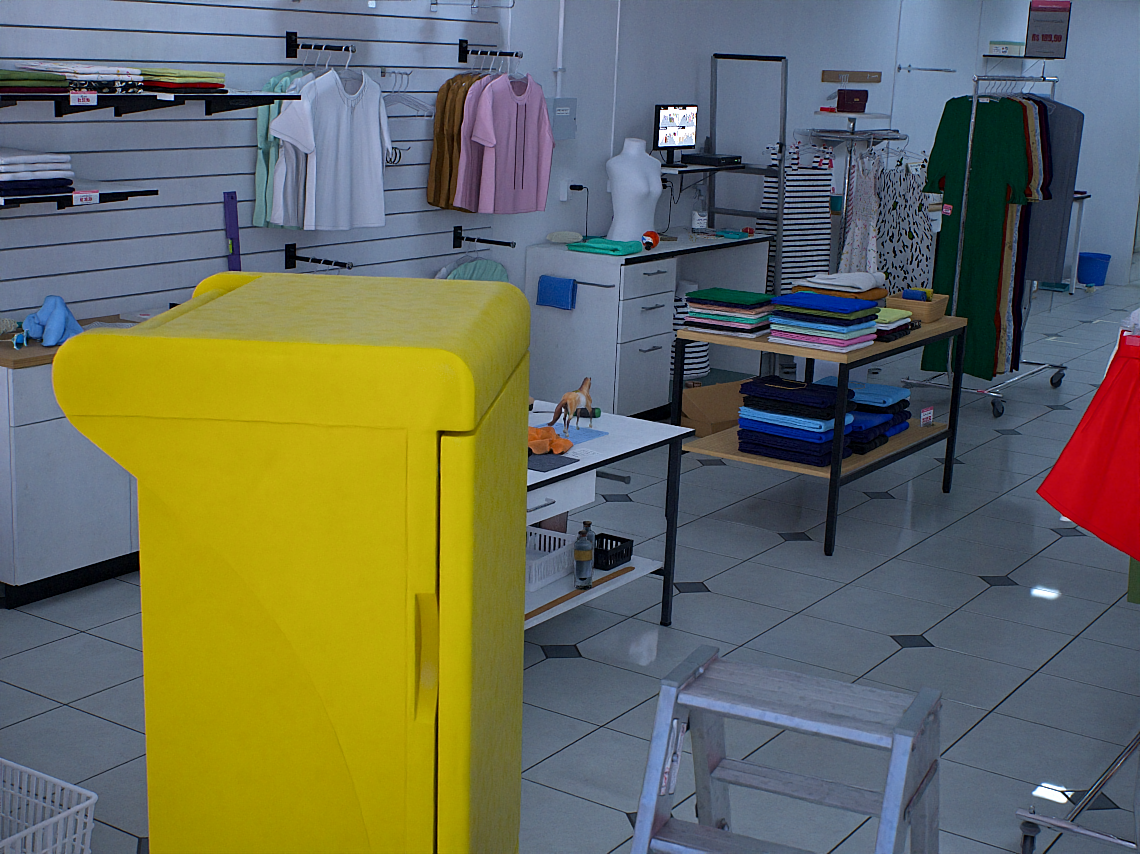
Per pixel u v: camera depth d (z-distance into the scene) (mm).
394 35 6769
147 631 2829
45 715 4396
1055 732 4590
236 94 5615
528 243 7844
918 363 10045
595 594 4955
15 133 5315
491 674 3042
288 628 2785
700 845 2704
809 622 5383
